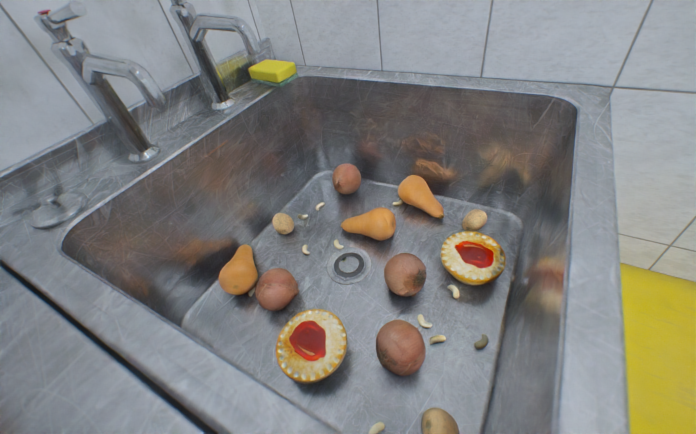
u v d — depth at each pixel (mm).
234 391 230
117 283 451
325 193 792
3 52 386
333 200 769
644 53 444
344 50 662
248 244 689
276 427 210
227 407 222
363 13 593
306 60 725
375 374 469
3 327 301
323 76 677
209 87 579
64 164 450
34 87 417
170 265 537
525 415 255
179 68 578
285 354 462
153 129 546
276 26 702
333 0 603
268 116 661
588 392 203
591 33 457
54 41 384
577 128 419
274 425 211
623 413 191
